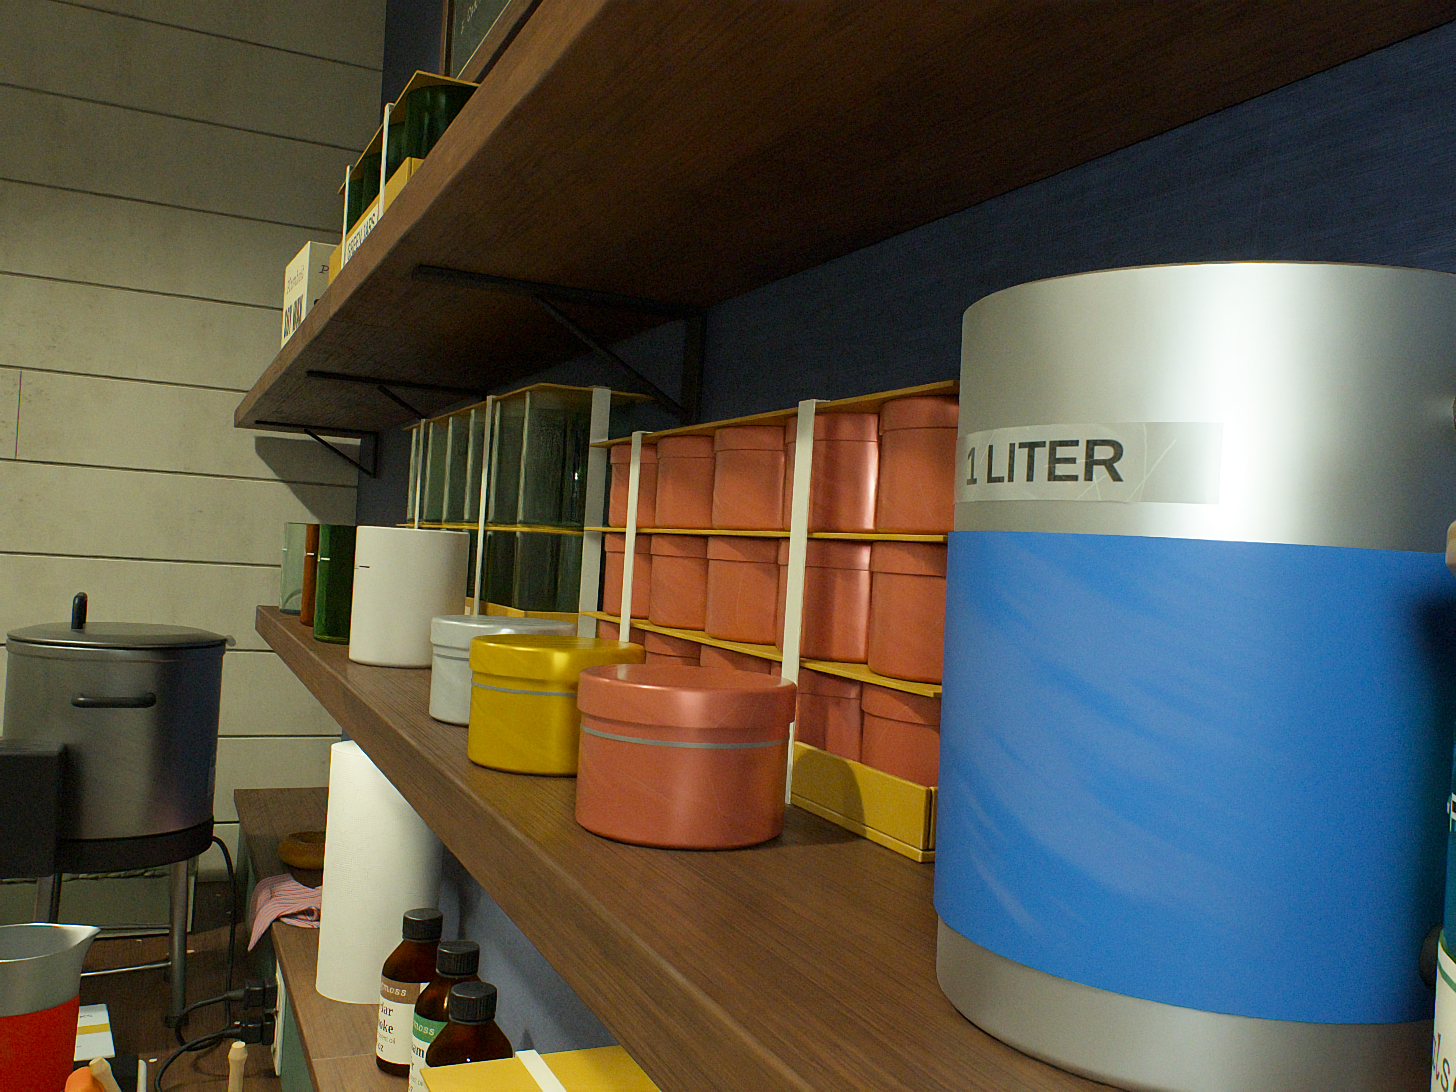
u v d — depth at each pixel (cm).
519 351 102.5
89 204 199.6
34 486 197.4
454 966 96.6
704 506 60.8
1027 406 24.0
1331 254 37.5
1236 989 21.6
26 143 196.0
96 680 142.0
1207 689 21.7
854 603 47.3
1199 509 21.9
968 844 25.1
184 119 205.1
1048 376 23.6
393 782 58.8
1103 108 41.4
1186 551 21.8
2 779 133.9
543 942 36.0
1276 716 21.4
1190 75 38.3
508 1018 112.6
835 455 47.7
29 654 142.4
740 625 54.5
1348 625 21.4
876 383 60.8
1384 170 36.0
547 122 46.1
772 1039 23.9
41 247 197.1
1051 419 23.5
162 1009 153.7
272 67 210.1
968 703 25.3
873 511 47.2
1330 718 21.4
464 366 113.8
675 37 37.8
